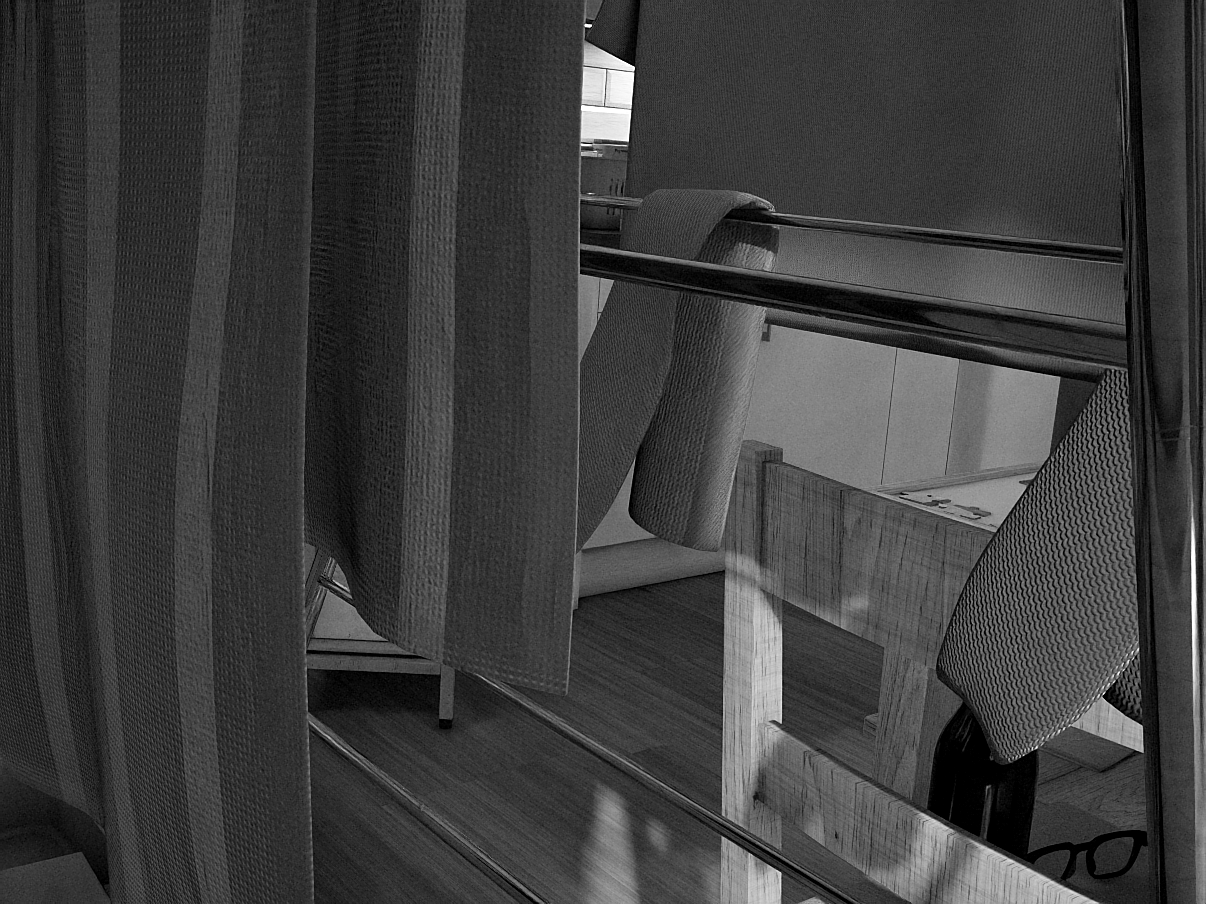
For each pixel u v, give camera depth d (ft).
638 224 2.099
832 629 10.588
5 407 0.913
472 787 7.555
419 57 0.650
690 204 1.978
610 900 6.499
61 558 0.895
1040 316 0.636
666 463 2.149
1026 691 1.557
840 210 2.087
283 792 0.632
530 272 0.622
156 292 0.661
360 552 0.718
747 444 3.184
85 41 0.684
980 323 0.658
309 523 0.839
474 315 0.640
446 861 6.755
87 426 0.729
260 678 0.628
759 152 2.218
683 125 2.355
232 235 0.609
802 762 3.189
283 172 0.569
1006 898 2.726
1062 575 1.510
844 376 12.071
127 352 0.682
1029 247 1.598
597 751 1.913
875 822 2.998
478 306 0.639
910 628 2.797
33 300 0.875
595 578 10.986
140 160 0.664
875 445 12.553
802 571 3.065
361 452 0.712
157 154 0.654
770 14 2.172
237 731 0.646
